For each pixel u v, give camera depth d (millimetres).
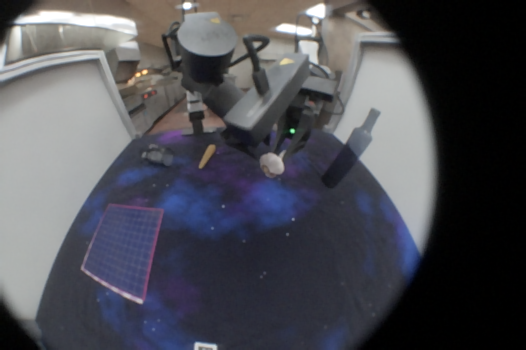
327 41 574
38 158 200
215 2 1088
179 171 434
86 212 347
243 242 236
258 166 393
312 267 154
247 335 98
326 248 168
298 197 281
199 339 103
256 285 166
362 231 146
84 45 858
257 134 79
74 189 347
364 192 211
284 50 3083
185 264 219
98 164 480
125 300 157
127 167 509
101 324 102
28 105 135
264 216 269
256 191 325
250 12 1373
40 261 145
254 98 79
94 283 174
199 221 291
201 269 208
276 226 244
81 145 380
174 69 156
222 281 185
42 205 206
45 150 224
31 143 171
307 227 219
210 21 63
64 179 304
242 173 382
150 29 1803
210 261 218
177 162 473
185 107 3611
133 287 180
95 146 457
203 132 602
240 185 350
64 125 289
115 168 523
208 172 408
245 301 148
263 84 70
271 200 296
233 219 280
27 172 162
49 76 172
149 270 210
